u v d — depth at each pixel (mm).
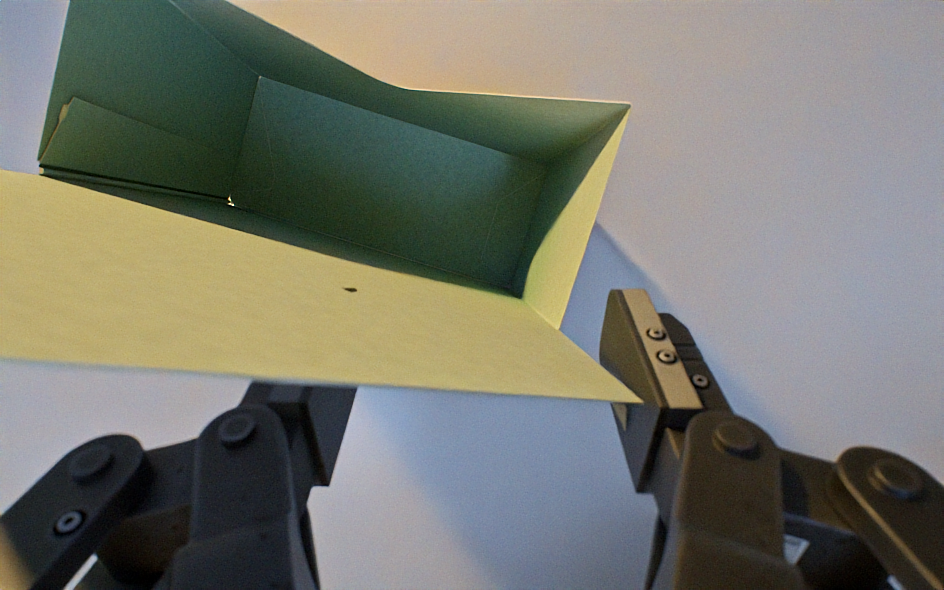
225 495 66
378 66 266
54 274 58
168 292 65
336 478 292
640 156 274
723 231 280
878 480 65
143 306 56
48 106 144
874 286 285
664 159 275
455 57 267
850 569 69
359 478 292
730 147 275
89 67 154
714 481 67
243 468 70
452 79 268
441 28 265
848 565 69
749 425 75
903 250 283
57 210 100
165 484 74
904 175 278
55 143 149
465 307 141
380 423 289
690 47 268
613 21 266
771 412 292
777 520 62
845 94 272
